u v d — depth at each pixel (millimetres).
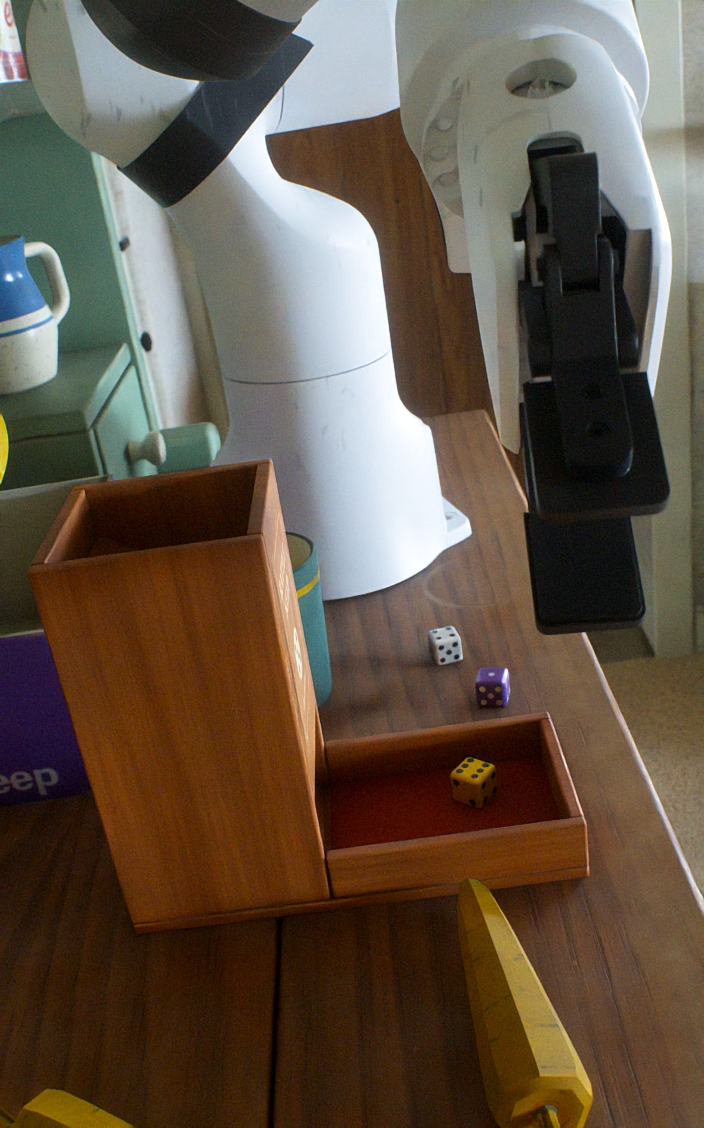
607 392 276
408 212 2328
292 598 462
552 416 283
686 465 2065
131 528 466
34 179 868
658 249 293
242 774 426
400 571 721
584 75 325
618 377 278
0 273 786
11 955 457
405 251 2361
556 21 363
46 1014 424
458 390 2493
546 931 430
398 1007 406
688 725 2020
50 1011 426
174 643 401
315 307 651
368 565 711
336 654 650
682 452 2054
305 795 431
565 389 278
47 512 711
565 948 421
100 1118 345
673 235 1889
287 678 409
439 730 516
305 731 439
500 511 806
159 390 1981
